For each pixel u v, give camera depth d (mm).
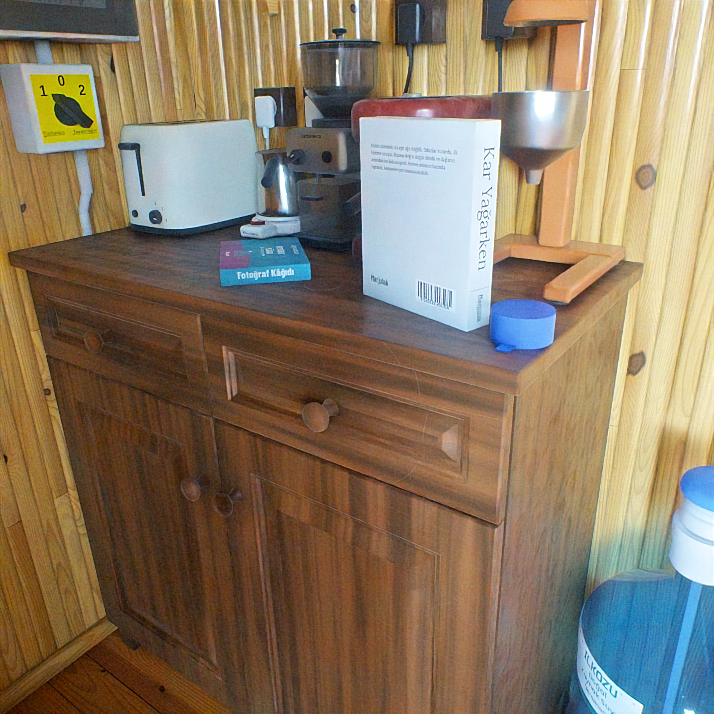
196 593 1059
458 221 612
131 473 1051
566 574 950
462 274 625
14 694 1225
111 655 1338
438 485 665
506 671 780
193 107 1288
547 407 688
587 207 908
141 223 1107
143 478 1033
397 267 702
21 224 1066
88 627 1356
